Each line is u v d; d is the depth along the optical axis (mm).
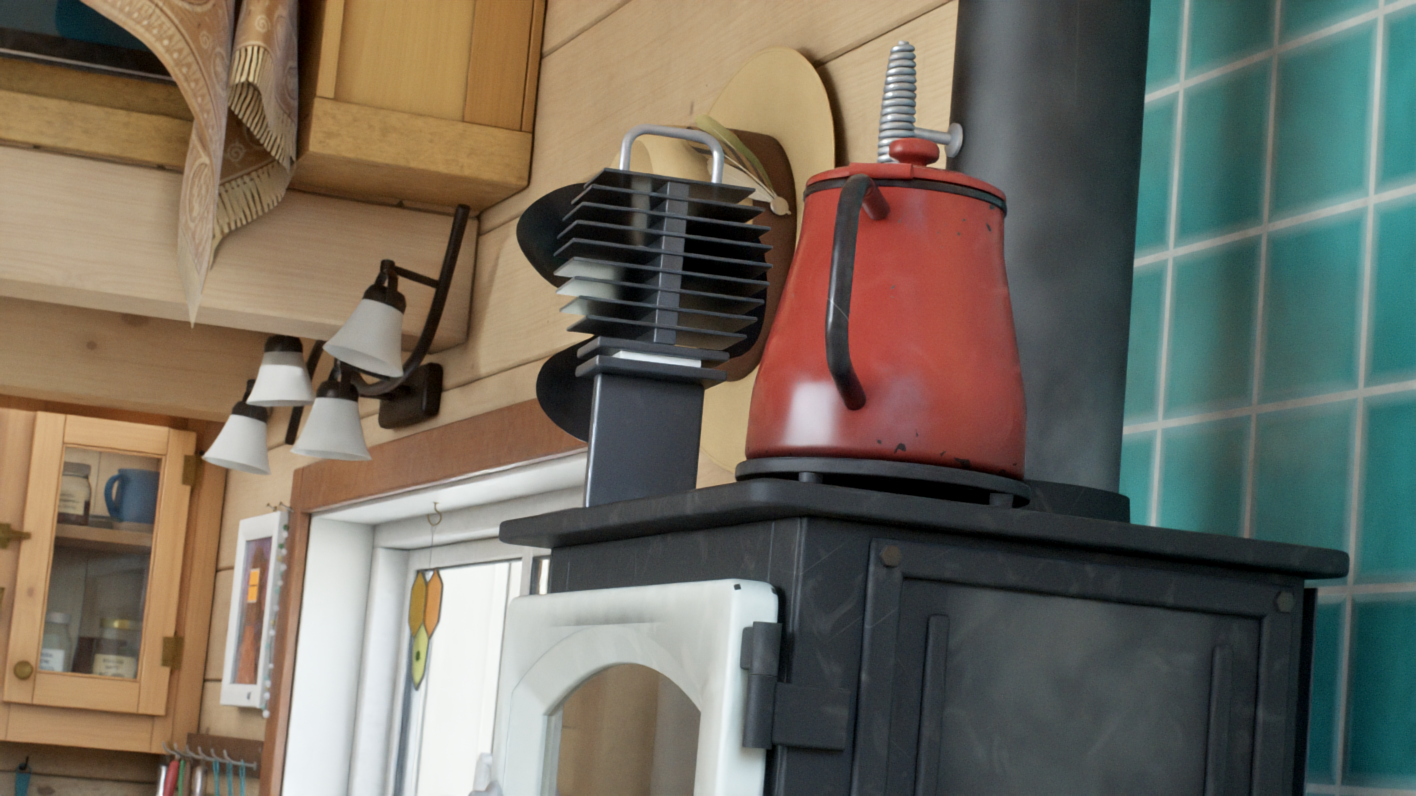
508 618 1474
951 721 1199
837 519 1189
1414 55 1378
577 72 2817
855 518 1184
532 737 1438
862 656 1183
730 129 2216
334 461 3503
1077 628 1226
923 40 2028
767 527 1221
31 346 3867
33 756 4365
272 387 3334
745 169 2162
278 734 3616
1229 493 1485
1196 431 1526
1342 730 1359
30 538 4084
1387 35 1403
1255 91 1515
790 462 1221
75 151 2917
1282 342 1456
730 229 1509
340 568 3663
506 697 1459
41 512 4094
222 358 3965
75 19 2850
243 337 3980
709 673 1193
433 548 3559
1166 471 1550
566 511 1399
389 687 3642
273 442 3949
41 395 3951
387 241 3038
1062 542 1213
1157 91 1617
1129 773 1229
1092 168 1397
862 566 1191
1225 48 1551
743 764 1172
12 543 4093
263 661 3696
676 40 2543
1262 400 1467
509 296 2938
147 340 3928
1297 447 1430
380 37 2886
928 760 1187
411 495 3203
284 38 2864
